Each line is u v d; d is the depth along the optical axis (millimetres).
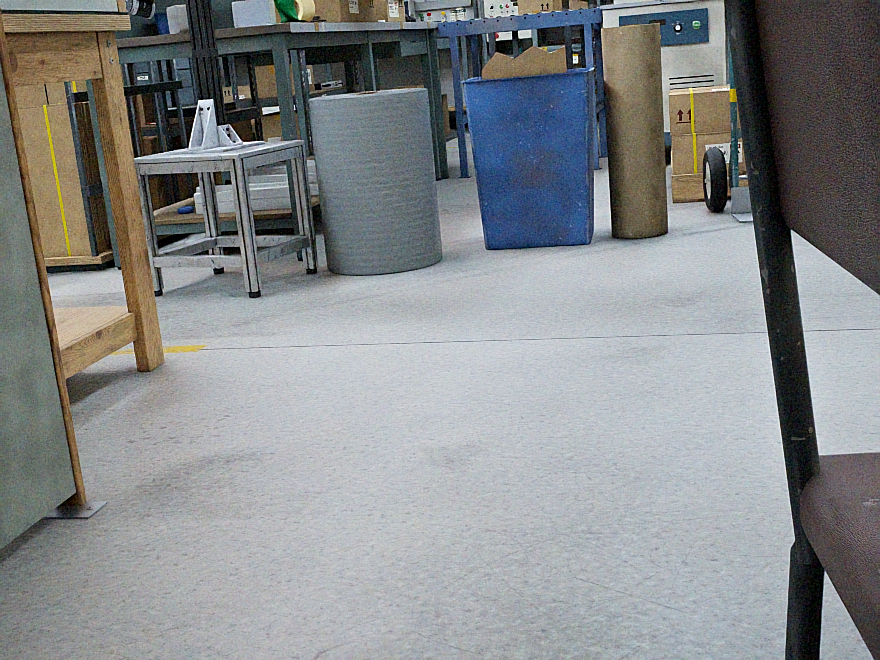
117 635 1601
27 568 1848
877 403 2254
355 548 1811
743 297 3202
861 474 665
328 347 3069
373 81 5342
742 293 3250
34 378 1960
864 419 2173
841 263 525
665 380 2521
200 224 4458
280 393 2687
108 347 2818
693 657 1413
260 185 4649
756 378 2477
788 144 591
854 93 450
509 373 2680
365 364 2869
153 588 1736
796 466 678
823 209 537
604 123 6972
